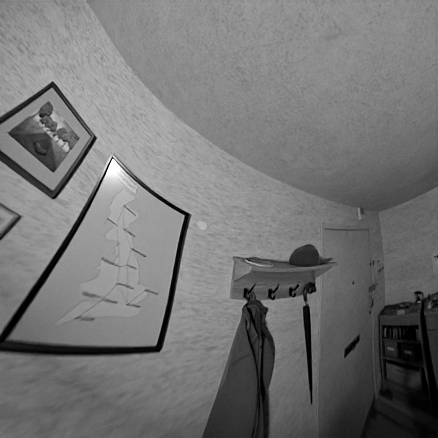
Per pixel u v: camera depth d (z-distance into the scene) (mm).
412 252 1051
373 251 1219
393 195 1261
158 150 465
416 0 301
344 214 1255
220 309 197
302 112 545
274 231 709
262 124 596
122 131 325
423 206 1373
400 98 492
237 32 380
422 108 519
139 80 487
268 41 395
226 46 404
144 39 369
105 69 292
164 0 302
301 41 393
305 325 291
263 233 655
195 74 464
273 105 531
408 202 1576
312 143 657
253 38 390
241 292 326
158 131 502
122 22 303
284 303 396
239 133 646
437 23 325
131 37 354
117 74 363
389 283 913
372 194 1159
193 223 426
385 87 467
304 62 429
